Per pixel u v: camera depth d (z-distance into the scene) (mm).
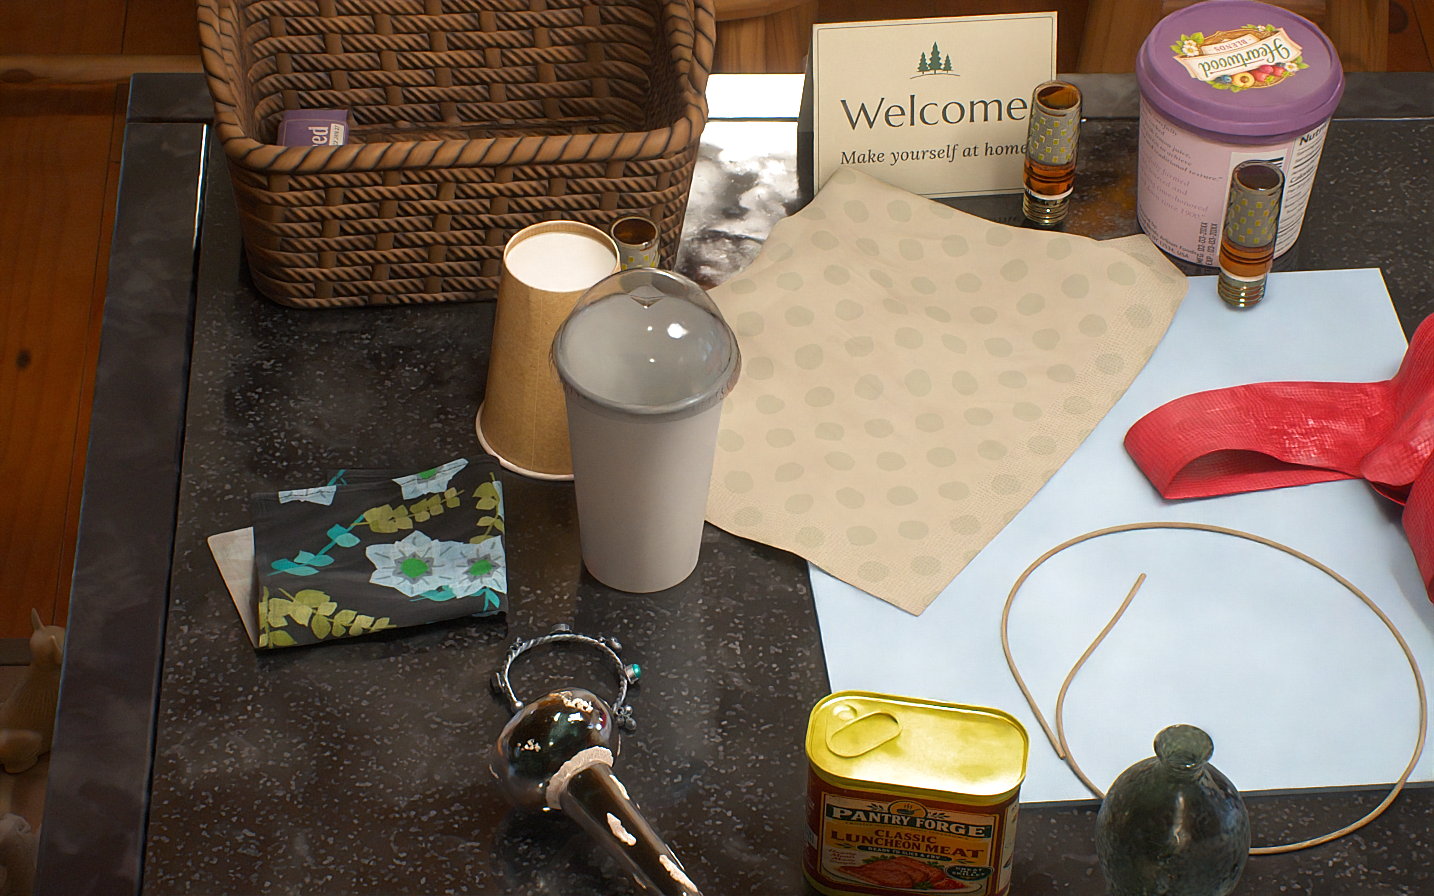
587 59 2273
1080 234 2239
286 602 1962
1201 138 2159
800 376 2121
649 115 2257
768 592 2005
